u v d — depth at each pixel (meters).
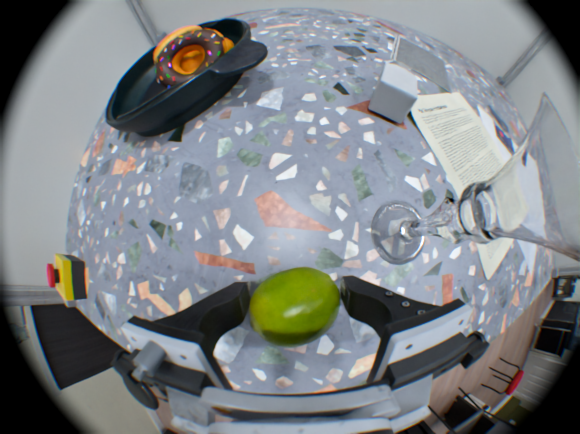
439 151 0.175
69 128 0.128
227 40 0.176
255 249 0.154
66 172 0.149
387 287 0.145
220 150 0.176
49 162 0.092
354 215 0.160
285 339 0.089
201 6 0.225
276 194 0.165
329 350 0.133
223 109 0.190
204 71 0.132
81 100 0.135
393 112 0.167
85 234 0.156
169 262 0.151
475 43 0.195
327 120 0.183
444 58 0.244
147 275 0.147
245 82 0.200
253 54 0.145
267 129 0.181
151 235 0.157
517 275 0.132
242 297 0.102
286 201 0.163
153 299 0.141
